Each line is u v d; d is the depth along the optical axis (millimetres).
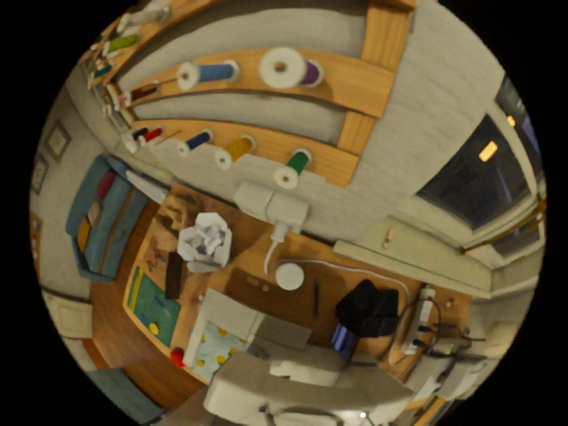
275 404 114
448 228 372
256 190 371
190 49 100
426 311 347
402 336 352
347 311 409
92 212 843
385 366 308
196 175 488
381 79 78
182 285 443
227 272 468
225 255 382
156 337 342
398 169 171
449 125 84
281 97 153
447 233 394
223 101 180
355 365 271
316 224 447
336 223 390
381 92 86
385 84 80
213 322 329
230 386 127
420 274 405
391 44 51
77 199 682
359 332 374
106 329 698
